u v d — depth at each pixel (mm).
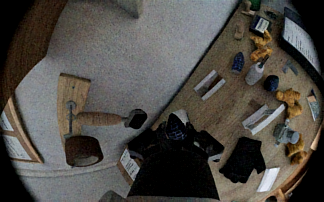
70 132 89
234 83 231
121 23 113
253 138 172
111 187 340
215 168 220
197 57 302
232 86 235
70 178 225
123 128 306
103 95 181
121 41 135
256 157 144
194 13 168
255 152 151
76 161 155
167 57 225
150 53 189
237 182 153
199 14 176
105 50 128
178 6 137
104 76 157
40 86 72
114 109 227
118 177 426
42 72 66
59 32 59
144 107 303
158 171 52
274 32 118
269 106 153
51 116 110
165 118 363
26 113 56
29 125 65
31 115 67
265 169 114
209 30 240
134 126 217
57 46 68
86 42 99
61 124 123
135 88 229
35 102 71
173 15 149
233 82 233
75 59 102
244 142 174
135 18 119
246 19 187
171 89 333
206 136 130
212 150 105
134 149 114
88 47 106
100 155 186
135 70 195
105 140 283
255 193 98
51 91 93
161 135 133
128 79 199
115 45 134
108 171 423
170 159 62
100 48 120
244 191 129
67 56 89
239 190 142
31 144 66
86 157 193
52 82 89
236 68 206
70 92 112
